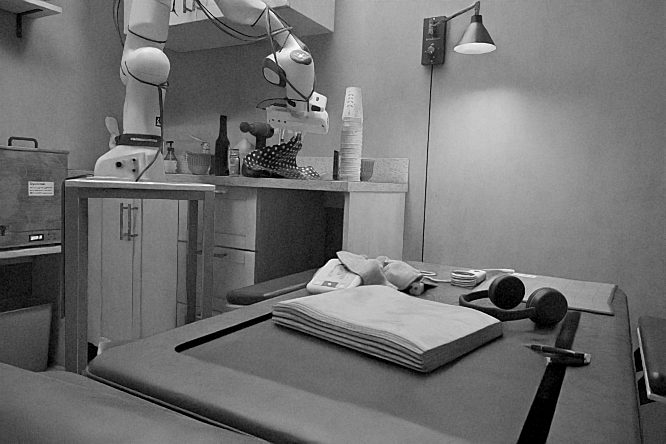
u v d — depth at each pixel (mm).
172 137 2554
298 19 1900
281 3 1764
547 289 932
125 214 2047
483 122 1756
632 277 1546
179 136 2528
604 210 1577
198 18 1970
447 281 1303
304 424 529
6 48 2139
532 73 1667
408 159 1891
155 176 1450
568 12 1604
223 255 1726
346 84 2027
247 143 2144
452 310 884
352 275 1130
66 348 1281
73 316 1281
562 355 738
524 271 1708
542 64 1650
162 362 681
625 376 711
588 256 1606
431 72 1826
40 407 374
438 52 1801
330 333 786
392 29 1915
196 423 367
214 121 2402
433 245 1869
